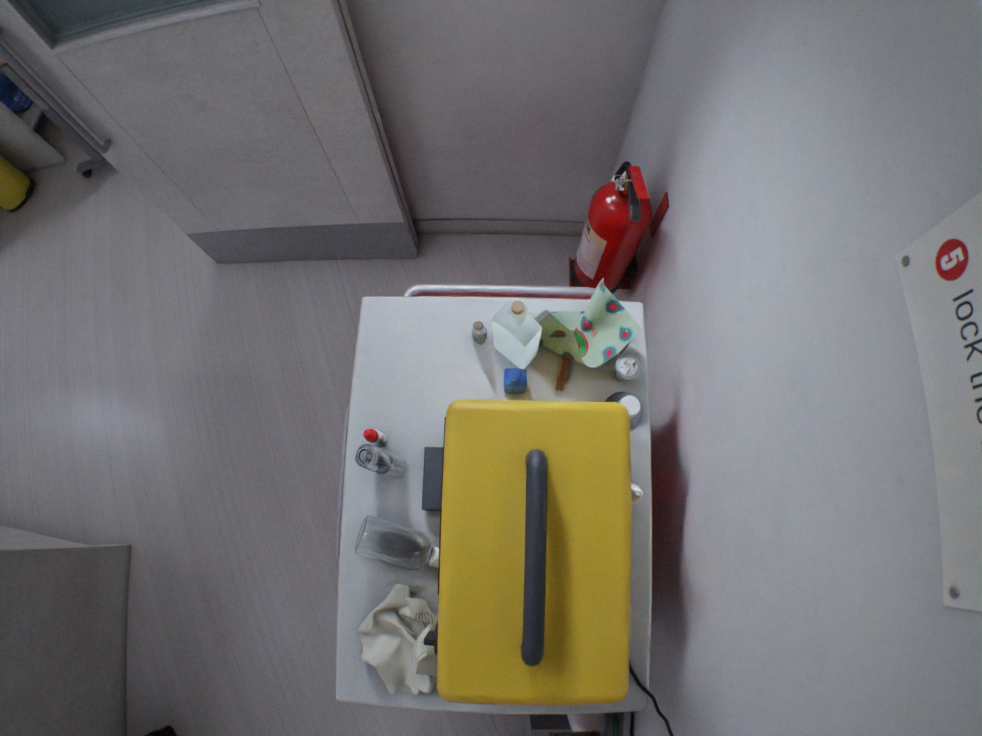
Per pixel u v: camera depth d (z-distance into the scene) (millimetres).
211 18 828
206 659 1545
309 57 969
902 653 315
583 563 490
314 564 1652
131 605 1589
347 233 1756
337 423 1788
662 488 1040
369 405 801
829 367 465
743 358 676
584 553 493
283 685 1530
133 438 1770
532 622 429
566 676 459
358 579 727
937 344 310
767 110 564
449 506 508
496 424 529
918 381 334
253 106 1104
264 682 1530
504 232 1974
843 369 441
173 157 1262
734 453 696
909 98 315
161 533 1670
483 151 1506
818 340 486
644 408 797
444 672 462
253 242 1794
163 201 1478
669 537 970
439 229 1958
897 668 317
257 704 1506
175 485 1721
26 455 1744
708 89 752
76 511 1684
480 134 1427
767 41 537
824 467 467
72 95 957
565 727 1253
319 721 1497
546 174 1615
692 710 741
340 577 728
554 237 1986
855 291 419
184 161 1287
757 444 625
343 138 1254
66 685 1209
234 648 1561
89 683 1313
